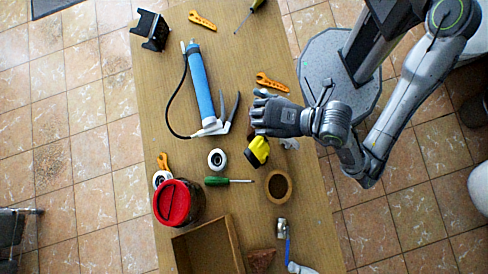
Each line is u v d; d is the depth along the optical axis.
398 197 1.664
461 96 1.740
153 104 1.011
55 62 2.060
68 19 2.121
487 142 1.673
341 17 1.916
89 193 1.847
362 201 1.679
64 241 1.801
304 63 1.601
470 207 1.615
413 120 1.740
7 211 1.643
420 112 1.745
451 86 1.757
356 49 1.393
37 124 1.978
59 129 1.955
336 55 1.595
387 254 1.611
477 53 1.337
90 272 1.749
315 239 0.874
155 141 0.984
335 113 0.566
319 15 1.933
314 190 0.903
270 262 0.874
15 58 2.101
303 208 0.895
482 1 1.367
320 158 1.751
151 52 1.051
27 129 1.978
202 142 0.967
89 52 2.049
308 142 0.933
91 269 1.752
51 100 2.004
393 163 1.703
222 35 1.037
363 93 1.539
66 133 1.944
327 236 0.873
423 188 1.659
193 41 1.043
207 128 0.932
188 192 0.752
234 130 0.965
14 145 1.964
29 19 2.156
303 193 0.904
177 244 0.824
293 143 0.823
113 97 1.962
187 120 0.987
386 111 0.756
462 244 1.582
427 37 0.653
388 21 0.801
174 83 1.018
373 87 1.540
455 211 1.618
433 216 1.625
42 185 1.888
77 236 1.802
